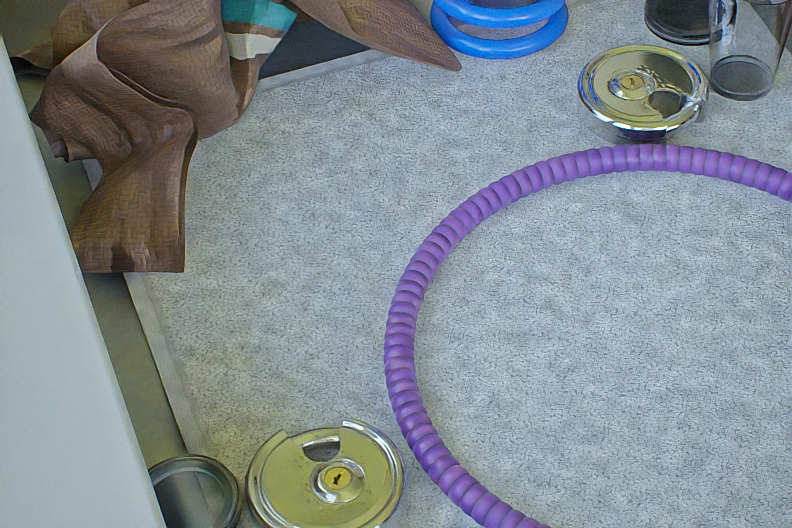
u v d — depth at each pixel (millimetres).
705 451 733
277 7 876
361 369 773
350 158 874
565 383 762
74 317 670
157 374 782
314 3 857
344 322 794
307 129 891
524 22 903
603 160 847
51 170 883
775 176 831
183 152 820
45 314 672
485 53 916
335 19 861
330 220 842
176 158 819
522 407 754
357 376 771
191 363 780
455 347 780
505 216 839
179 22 801
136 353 792
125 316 809
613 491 720
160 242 808
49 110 836
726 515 709
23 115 758
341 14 859
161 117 834
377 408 757
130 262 813
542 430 744
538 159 867
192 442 748
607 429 743
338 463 711
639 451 734
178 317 801
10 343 662
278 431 727
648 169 851
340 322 794
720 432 739
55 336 663
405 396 743
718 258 813
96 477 614
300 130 891
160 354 785
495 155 871
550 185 845
